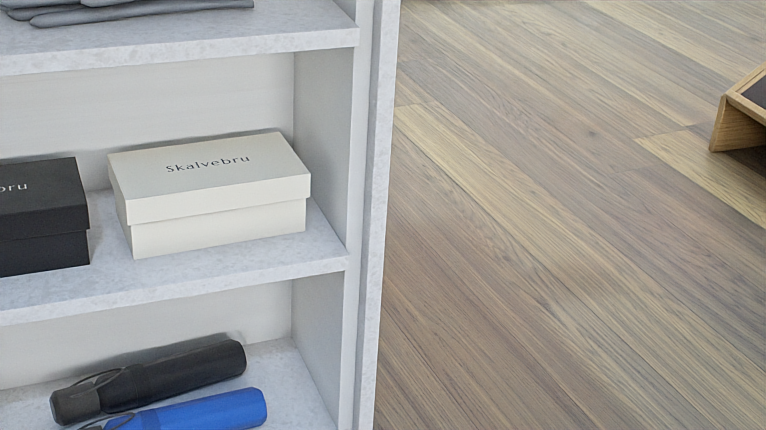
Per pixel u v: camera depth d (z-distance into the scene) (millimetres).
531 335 1577
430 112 2301
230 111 1193
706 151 2202
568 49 2715
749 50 2788
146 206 1024
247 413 1201
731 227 1913
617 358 1538
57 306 983
